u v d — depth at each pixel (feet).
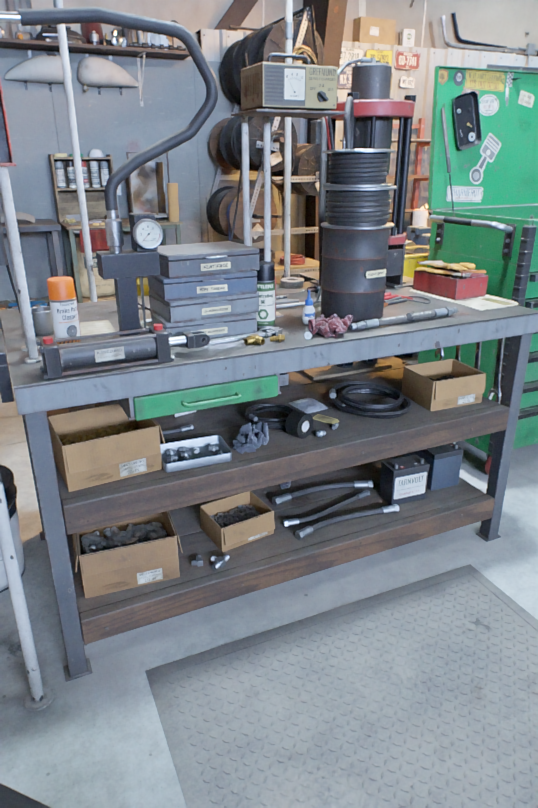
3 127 4.687
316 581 6.804
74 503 4.946
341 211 5.692
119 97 16.419
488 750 4.828
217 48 17.216
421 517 6.888
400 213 7.482
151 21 4.336
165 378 4.853
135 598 5.638
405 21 19.801
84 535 6.158
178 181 17.855
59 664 5.707
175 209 16.242
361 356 5.618
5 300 16.850
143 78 16.194
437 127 8.494
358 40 18.974
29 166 16.082
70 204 16.799
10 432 10.618
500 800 4.455
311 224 19.921
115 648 5.888
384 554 7.264
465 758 4.765
